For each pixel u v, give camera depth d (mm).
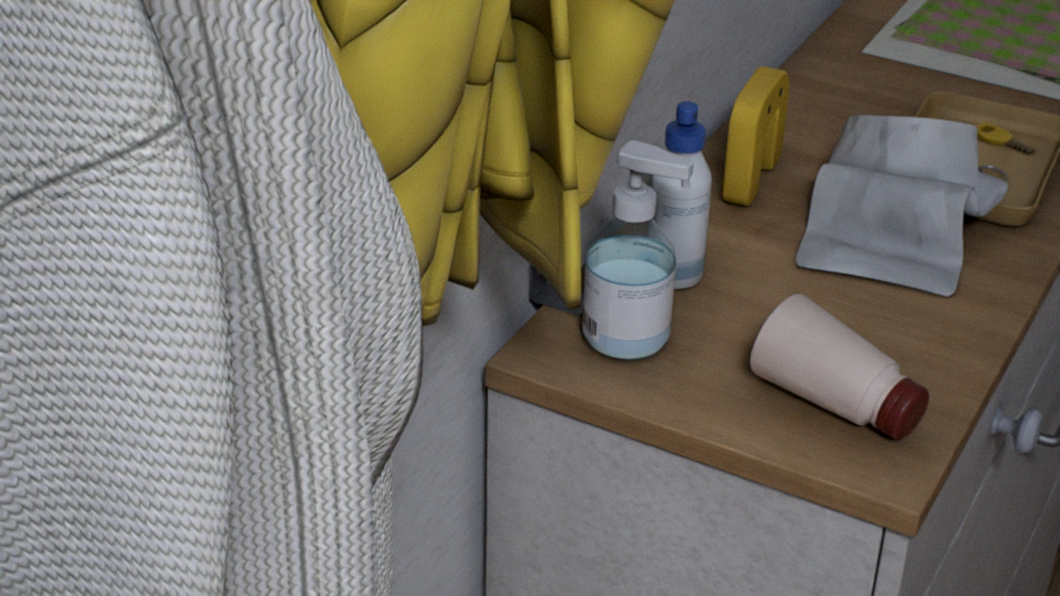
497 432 1189
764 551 1120
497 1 818
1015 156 1404
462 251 950
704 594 1166
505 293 1183
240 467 669
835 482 1059
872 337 1190
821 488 1063
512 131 908
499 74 892
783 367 1106
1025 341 1276
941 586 1254
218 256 588
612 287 1126
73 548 638
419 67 748
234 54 581
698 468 1113
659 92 1333
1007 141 1418
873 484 1058
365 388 724
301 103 595
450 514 1209
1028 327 1229
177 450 609
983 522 1367
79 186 565
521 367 1152
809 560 1104
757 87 1308
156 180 564
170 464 611
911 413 1073
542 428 1165
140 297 581
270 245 623
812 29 1645
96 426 609
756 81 1317
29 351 599
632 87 982
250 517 683
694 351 1172
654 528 1159
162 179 564
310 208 617
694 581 1165
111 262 576
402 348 726
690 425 1104
